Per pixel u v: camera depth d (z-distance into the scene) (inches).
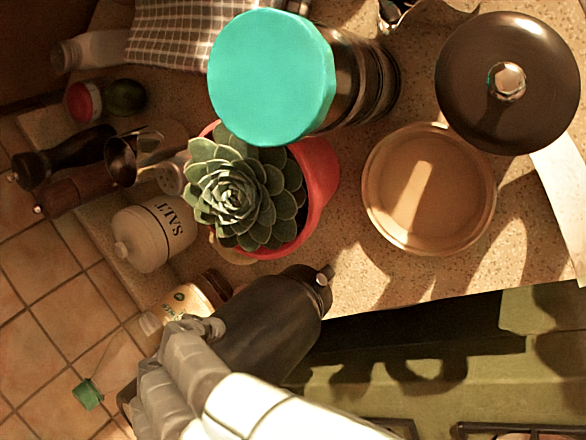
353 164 10.46
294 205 9.11
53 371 18.25
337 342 26.37
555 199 4.50
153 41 8.49
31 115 15.74
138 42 8.71
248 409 2.97
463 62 2.95
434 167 8.57
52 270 18.15
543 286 15.90
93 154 15.95
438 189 8.97
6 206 16.17
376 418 20.65
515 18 2.09
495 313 17.11
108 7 10.19
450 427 17.07
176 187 11.87
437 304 22.08
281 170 8.82
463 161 7.82
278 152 8.23
